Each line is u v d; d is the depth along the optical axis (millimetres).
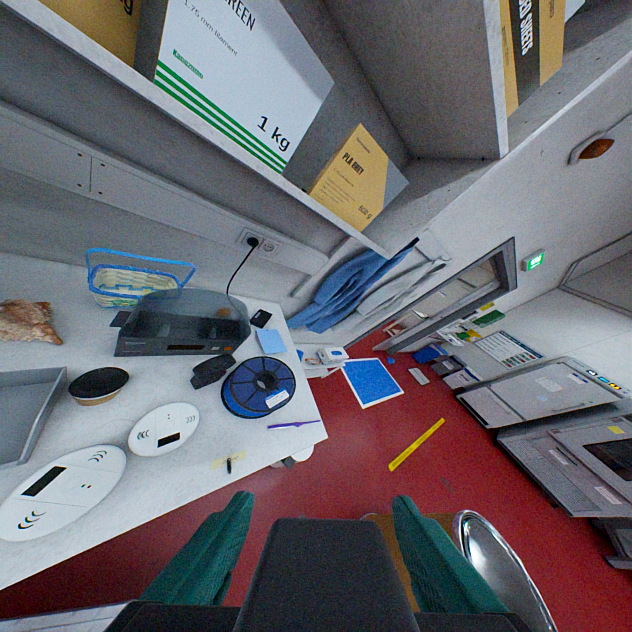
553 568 1457
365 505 1123
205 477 345
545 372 2470
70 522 238
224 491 864
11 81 309
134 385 400
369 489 1210
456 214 906
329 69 394
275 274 850
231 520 86
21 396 307
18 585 514
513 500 1847
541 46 291
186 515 754
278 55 274
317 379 1776
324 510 1000
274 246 643
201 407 432
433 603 66
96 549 608
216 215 515
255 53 266
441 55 296
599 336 2617
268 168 285
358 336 1917
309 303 1132
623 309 2544
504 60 293
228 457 385
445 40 276
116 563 607
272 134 342
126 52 273
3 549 214
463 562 67
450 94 343
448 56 291
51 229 477
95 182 390
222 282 791
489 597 56
